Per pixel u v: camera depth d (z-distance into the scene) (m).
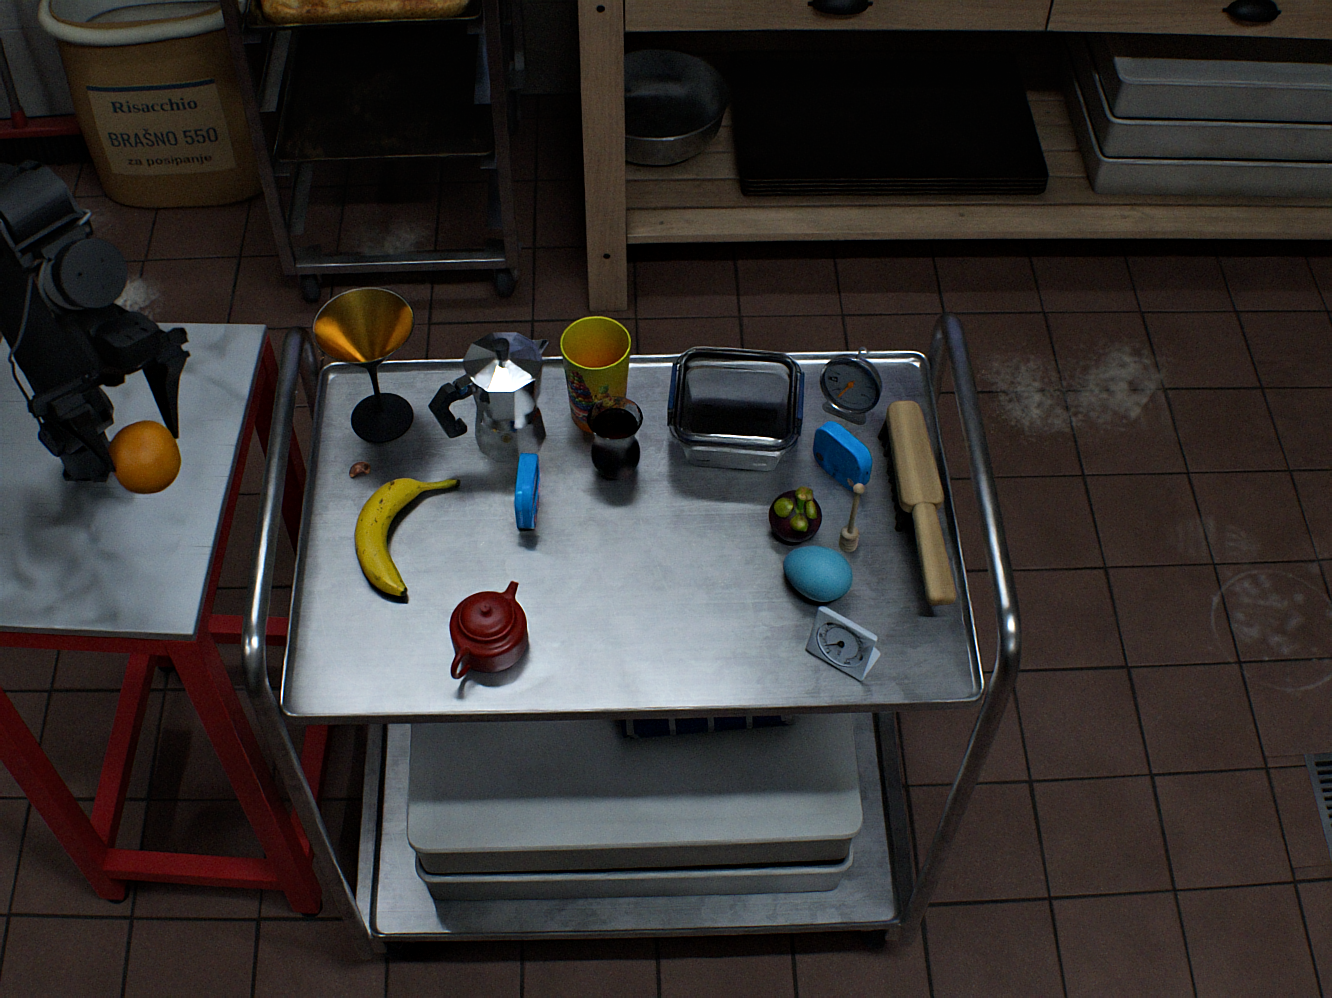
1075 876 2.429
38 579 1.764
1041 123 3.195
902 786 2.529
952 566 1.772
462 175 3.393
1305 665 2.653
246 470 2.915
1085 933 2.371
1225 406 3.002
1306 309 3.159
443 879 2.120
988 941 2.368
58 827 2.174
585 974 2.342
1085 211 3.037
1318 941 2.351
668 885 2.169
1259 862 2.435
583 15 2.574
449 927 2.180
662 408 1.910
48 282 1.366
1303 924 2.370
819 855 2.114
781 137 3.109
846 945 2.368
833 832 2.046
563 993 2.324
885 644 1.712
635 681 1.686
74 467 1.821
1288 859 2.438
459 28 3.077
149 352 1.380
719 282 3.196
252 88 2.666
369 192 3.363
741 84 3.208
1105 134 2.958
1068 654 2.672
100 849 2.283
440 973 2.343
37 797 2.096
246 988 2.324
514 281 3.159
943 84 3.212
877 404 1.913
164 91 3.070
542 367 1.785
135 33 2.932
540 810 2.069
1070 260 3.236
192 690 1.825
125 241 3.282
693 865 2.127
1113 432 2.963
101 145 3.191
